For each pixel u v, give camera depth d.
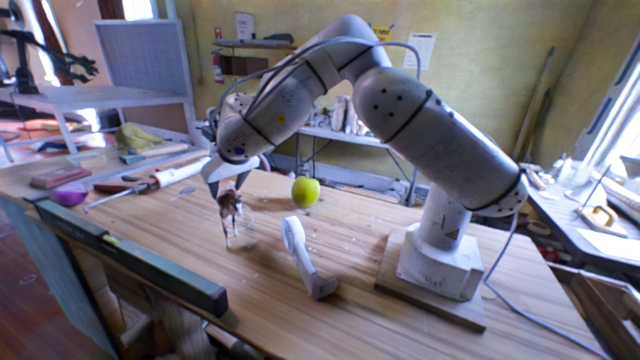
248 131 0.343
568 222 0.866
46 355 0.987
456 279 0.419
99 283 0.841
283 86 0.326
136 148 1.041
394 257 0.525
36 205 0.567
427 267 0.437
